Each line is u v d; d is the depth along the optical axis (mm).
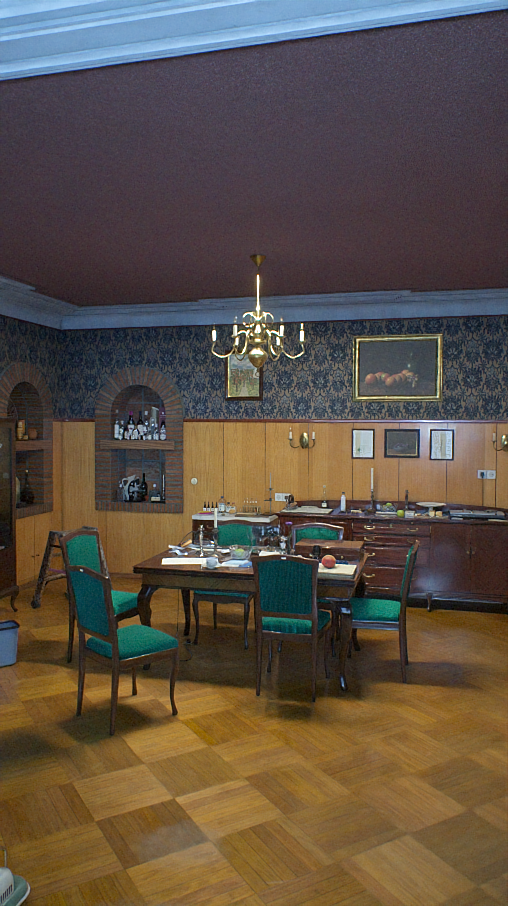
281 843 2972
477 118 2833
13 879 2569
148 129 2952
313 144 3102
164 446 7790
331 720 4203
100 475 8059
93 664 5156
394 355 7175
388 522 6706
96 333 8045
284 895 2646
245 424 7603
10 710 4329
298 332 7431
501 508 6904
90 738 3950
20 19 1399
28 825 3098
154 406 8278
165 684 4768
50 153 3221
